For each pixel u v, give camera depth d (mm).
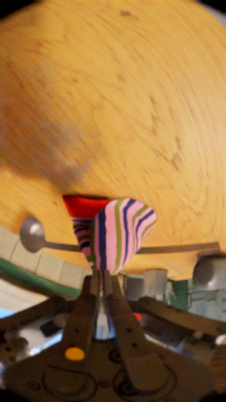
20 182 143
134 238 155
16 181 143
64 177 131
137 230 169
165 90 62
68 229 218
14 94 63
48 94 68
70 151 107
